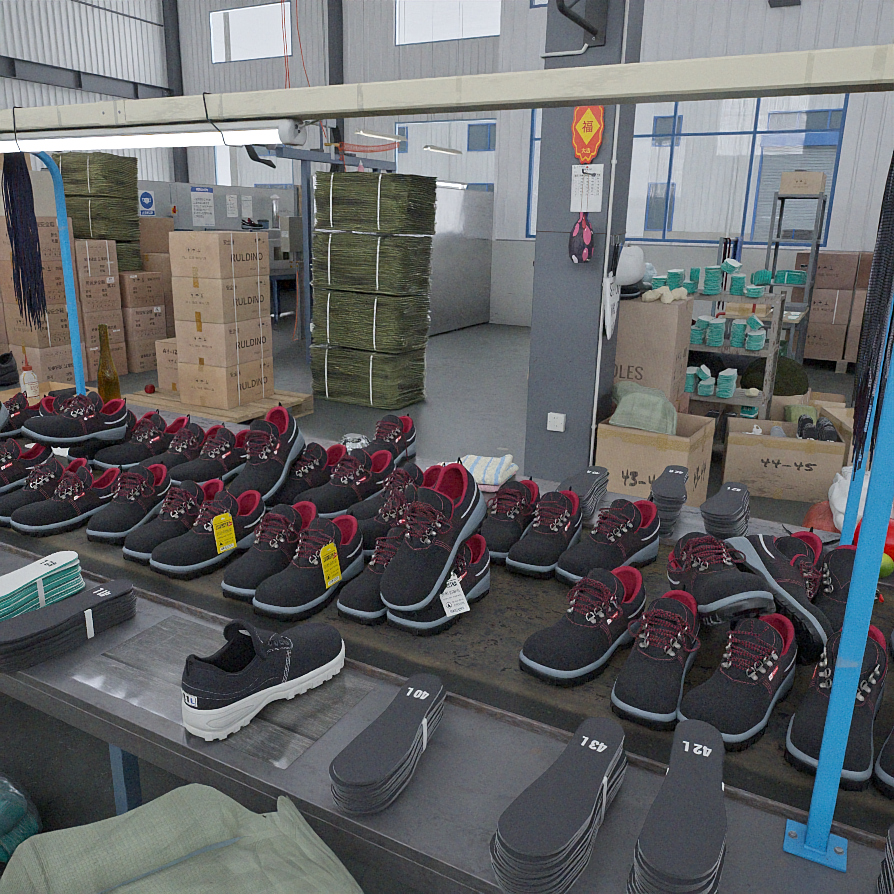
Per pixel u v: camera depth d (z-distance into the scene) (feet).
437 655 4.471
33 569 4.918
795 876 3.003
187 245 17.467
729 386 15.703
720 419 17.912
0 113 7.203
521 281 36.721
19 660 4.240
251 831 2.791
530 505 6.011
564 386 12.692
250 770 3.515
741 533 6.062
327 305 20.538
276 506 5.395
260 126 5.929
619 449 12.050
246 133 6.007
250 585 4.913
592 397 12.509
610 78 4.581
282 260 34.733
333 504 6.273
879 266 3.979
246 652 4.077
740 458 14.396
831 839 3.171
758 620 3.982
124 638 4.581
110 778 6.932
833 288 26.391
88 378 23.147
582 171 11.216
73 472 6.195
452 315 34.460
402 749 3.403
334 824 3.290
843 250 30.112
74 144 6.930
